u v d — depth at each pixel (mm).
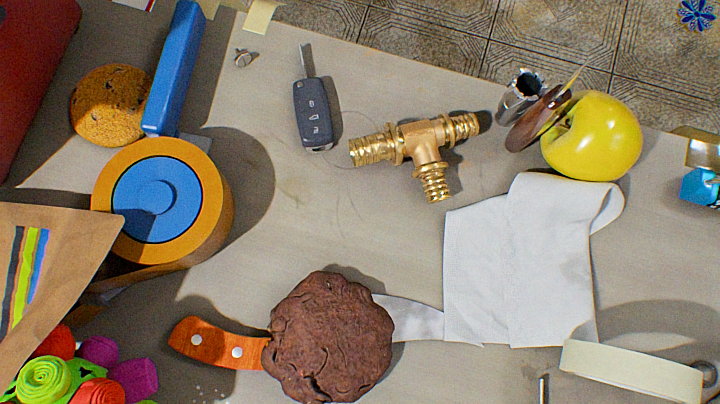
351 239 491
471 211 485
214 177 447
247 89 523
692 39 1429
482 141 513
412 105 521
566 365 417
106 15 539
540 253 486
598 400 462
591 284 471
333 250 488
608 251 491
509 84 457
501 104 483
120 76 512
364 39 1419
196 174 492
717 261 490
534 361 469
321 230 492
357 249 489
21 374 351
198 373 463
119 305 476
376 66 530
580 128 444
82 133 501
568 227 485
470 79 528
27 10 450
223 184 454
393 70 529
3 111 457
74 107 504
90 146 508
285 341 436
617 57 1415
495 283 481
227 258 486
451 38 1423
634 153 450
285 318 441
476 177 505
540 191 472
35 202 495
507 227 487
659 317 478
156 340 469
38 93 492
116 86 508
